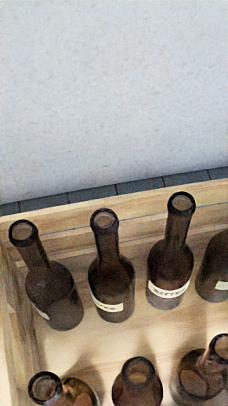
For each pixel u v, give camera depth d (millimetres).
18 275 509
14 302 455
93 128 519
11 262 482
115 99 481
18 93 439
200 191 450
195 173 656
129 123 525
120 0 363
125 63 434
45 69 418
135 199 437
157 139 567
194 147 601
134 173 629
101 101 479
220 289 517
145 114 516
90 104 480
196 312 565
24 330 479
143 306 566
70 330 550
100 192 637
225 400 526
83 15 369
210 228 549
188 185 442
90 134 528
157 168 630
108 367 535
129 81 460
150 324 557
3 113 461
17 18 356
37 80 429
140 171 628
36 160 551
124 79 455
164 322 559
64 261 536
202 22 403
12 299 448
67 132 515
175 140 577
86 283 574
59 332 549
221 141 600
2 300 402
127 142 559
